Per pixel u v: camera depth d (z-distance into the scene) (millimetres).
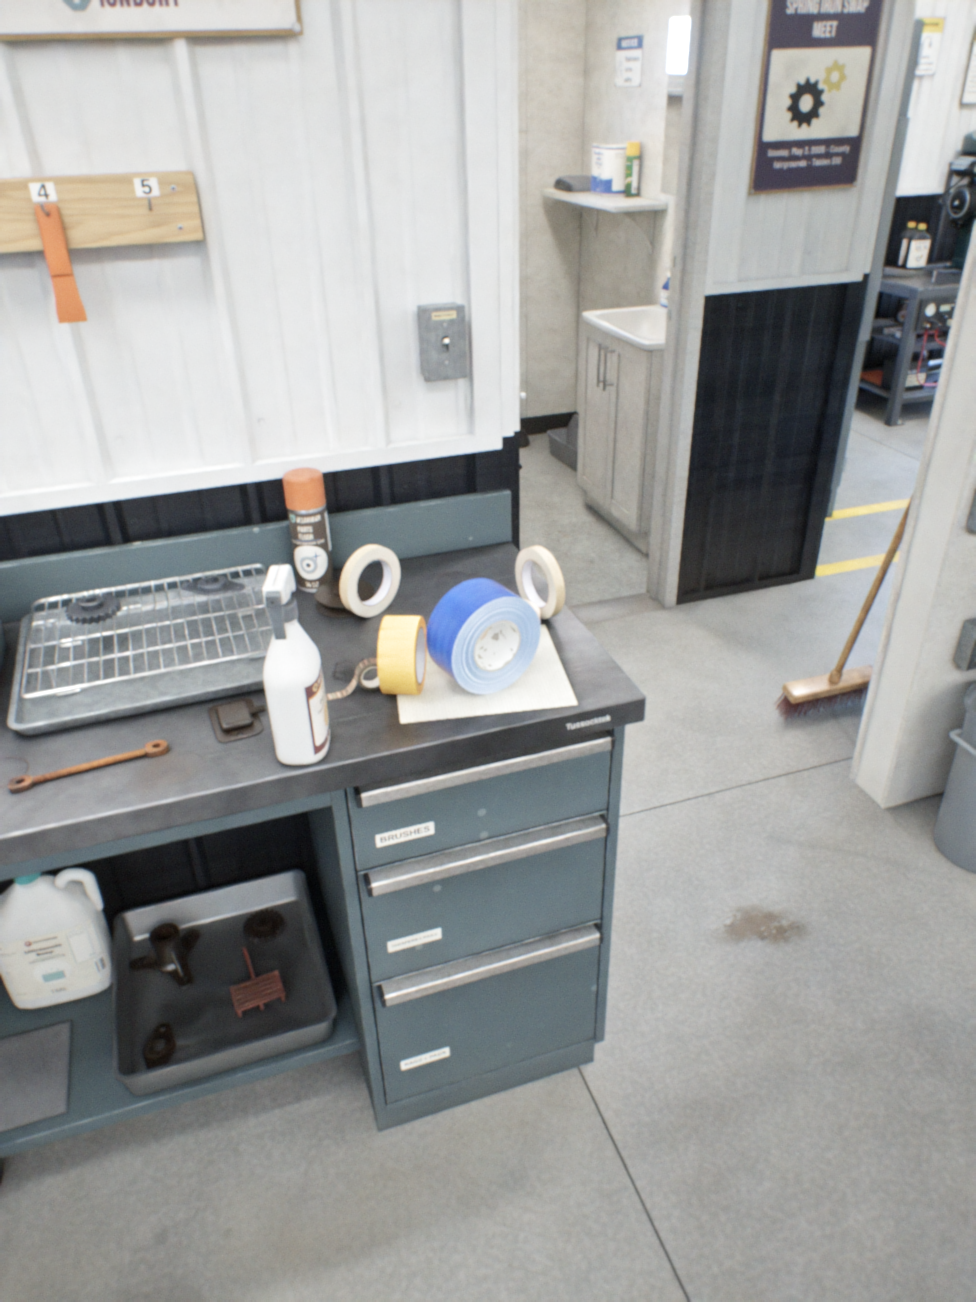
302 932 1873
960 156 5097
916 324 4837
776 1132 1705
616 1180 1636
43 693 1251
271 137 1356
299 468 1550
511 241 1517
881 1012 1919
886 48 2684
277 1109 1762
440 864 1366
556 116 4369
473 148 1432
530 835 1415
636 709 1324
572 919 1556
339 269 1473
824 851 2322
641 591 3523
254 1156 1685
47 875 1670
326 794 1262
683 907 2173
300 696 1141
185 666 1303
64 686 1363
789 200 2827
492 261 1525
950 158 5153
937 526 2089
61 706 1318
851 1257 1522
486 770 1297
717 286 2864
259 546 1613
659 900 2193
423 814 1336
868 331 3182
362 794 1249
